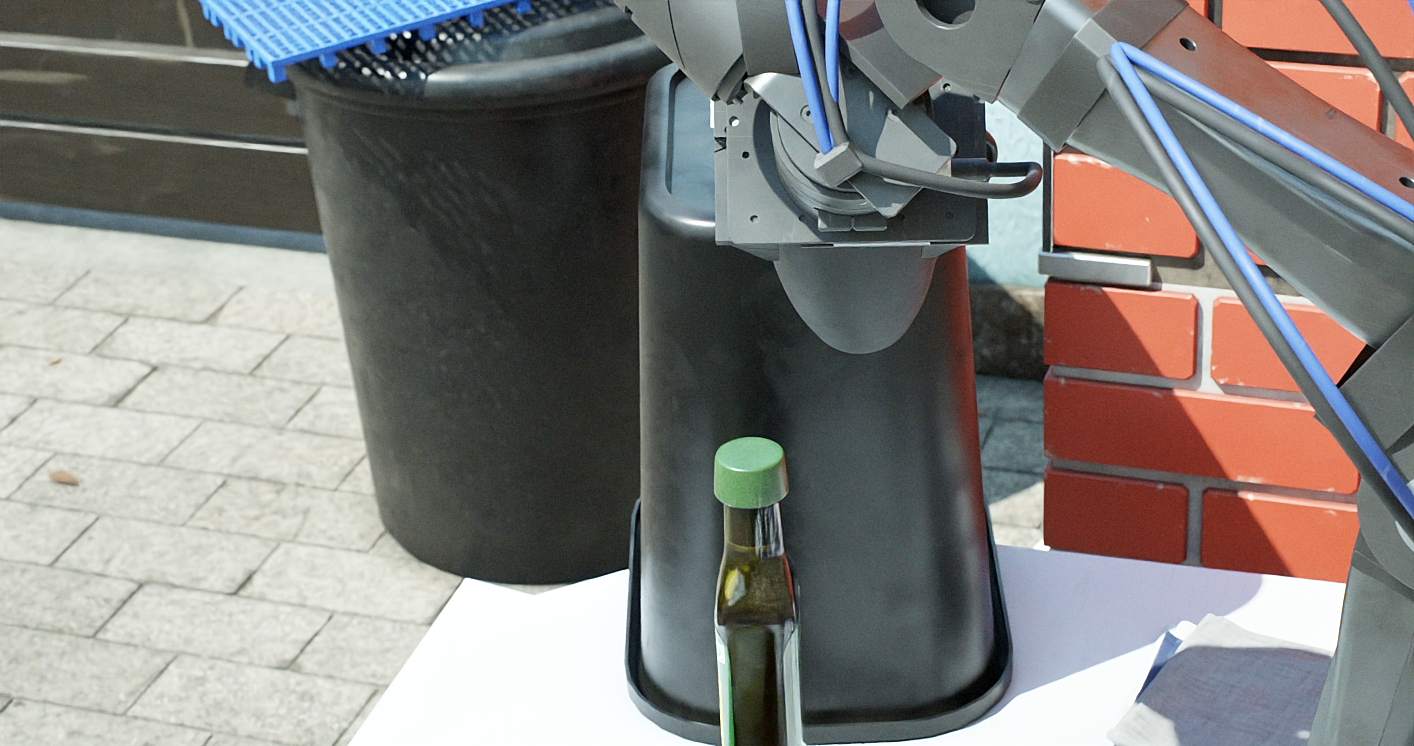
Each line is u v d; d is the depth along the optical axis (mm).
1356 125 958
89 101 3890
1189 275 1646
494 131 2778
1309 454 1667
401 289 2914
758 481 1274
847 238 1118
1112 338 1677
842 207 1053
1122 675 1521
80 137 3924
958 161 1076
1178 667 1493
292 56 2655
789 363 1395
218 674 2949
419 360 2952
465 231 2842
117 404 3518
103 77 3862
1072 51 937
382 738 1506
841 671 1469
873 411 1406
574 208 2835
